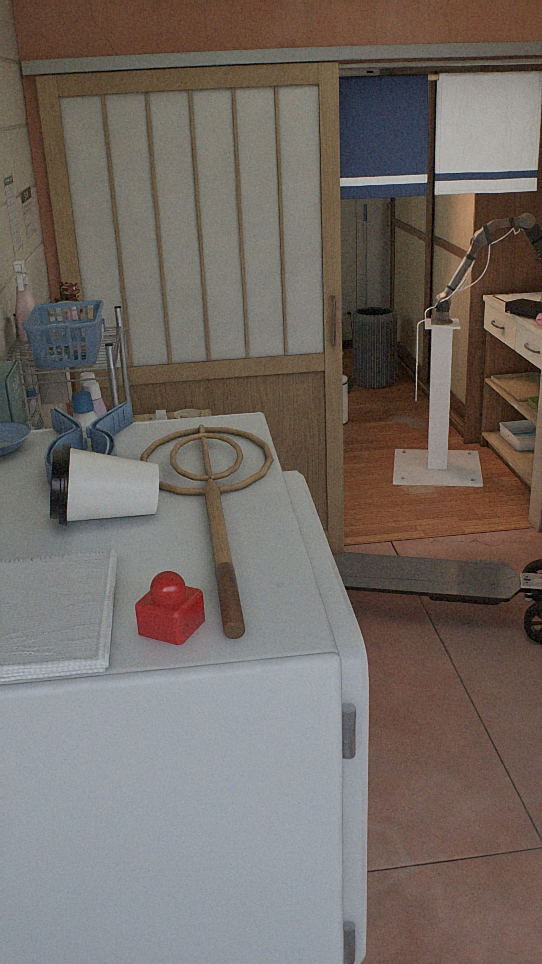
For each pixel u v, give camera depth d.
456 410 5.105
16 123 2.740
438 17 2.976
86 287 3.189
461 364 4.956
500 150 3.320
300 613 0.811
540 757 2.578
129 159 3.028
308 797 0.804
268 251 3.214
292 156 3.088
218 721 0.756
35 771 0.756
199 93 2.968
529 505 4.135
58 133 2.954
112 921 0.841
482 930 2.045
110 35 2.882
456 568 3.317
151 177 3.061
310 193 3.147
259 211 3.152
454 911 2.099
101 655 0.741
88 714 0.737
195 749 0.766
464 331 4.850
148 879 0.824
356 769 0.902
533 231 4.036
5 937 0.835
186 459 1.167
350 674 0.856
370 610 3.360
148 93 2.948
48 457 1.125
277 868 0.837
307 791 0.801
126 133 2.992
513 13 2.996
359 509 4.172
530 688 2.880
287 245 3.213
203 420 1.304
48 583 0.861
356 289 6.632
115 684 0.729
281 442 3.525
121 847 0.803
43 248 3.119
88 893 0.822
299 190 3.138
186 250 3.178
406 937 2.038
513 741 2.648
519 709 2.784
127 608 0.831
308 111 3.032
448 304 4.171
